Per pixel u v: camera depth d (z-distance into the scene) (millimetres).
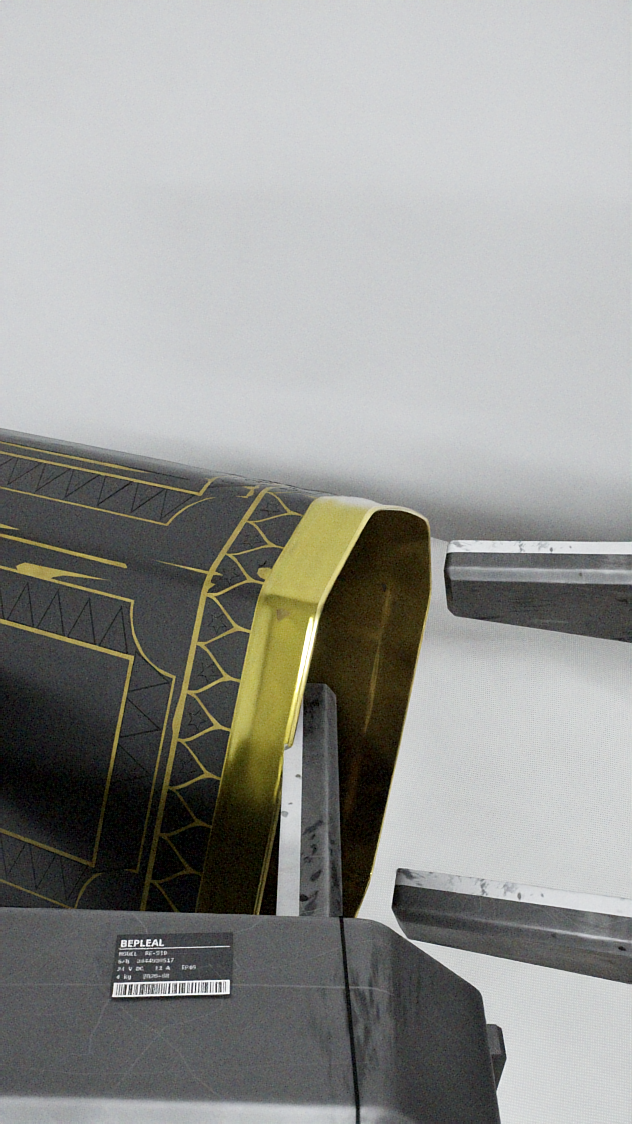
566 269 434
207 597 162
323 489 629
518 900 164
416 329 483
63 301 507
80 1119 94
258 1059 99
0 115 409
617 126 368
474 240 428
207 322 504
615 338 467
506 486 593
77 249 472
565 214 408
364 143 393
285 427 575
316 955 109
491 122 375
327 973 107
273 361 523
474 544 206
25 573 175
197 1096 96
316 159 403
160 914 112
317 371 525
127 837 167
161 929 111
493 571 201
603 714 576
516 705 573
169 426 594
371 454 586
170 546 168
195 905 163
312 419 564
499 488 596
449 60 356
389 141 390
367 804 233
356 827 234
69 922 111
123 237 460
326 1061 99
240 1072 98
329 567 160
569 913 161
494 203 408
